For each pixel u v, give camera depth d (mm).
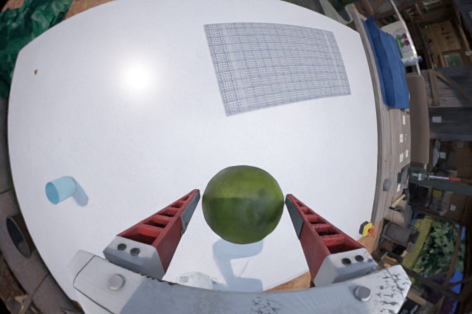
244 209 104
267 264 589
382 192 813
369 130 716
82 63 313
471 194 377
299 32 530
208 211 114
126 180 408
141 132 411
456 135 903
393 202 898
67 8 568
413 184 2918
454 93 770
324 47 574
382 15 1481
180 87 432
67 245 329
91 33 302
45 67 244
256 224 105
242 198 105
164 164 441
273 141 538
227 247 526
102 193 383
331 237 69
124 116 390
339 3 855
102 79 350
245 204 105
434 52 1710
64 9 543
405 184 991
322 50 572
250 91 494
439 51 1529
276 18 498
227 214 104
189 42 421
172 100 430
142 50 380
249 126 507
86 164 360
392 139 805
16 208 557
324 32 571
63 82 295
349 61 635
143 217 431
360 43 667
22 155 237
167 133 435
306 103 566
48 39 215
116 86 370
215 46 444
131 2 329
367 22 646
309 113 574
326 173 629
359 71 664
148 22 368
